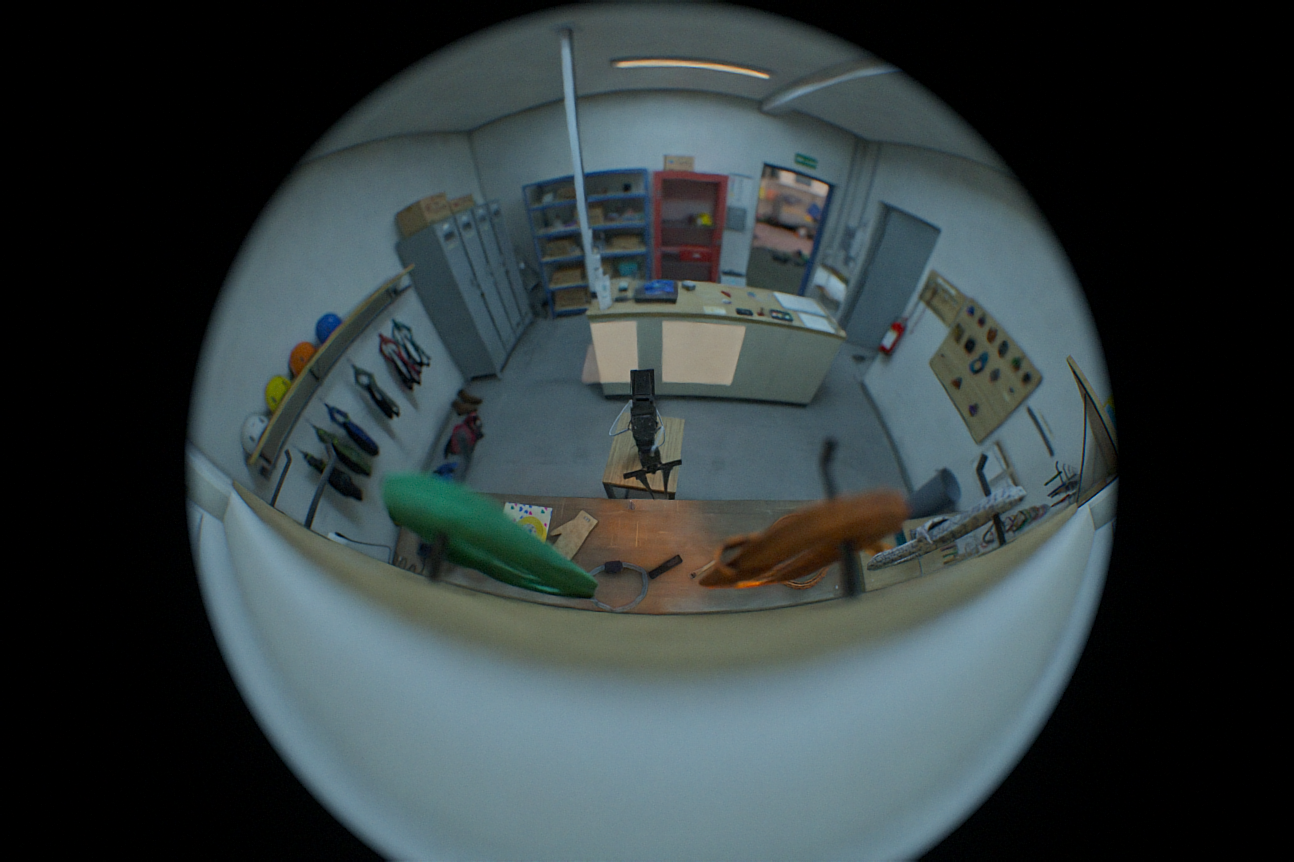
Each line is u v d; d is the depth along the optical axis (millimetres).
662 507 1138
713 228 2237
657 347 1925
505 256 2208
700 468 2081
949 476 1344
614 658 68
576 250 2712
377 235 873
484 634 69
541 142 1439
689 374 2147
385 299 1251
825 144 1176
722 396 2371
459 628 69
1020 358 526
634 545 1058
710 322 1708
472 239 1599
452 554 330
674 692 64
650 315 1683
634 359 2030
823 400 2475
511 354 2938
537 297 3442
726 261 2950
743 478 2032
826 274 2807
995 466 889
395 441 1688
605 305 1668
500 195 1955
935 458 1565
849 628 67
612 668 66
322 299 652
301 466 751
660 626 114
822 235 2390
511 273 2427
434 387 2137
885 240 1678
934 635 53
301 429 735
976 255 586
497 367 2547
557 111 1099
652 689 64
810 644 67
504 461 2144
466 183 1518
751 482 2013
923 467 1720
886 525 196
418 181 926
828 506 200
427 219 1072
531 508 1136
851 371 2770
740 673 64
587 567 1013
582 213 1206
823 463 278
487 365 2489
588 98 1003
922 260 1632
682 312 1653
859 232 1842
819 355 1827
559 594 565
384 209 787
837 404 2454
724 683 63
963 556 952
